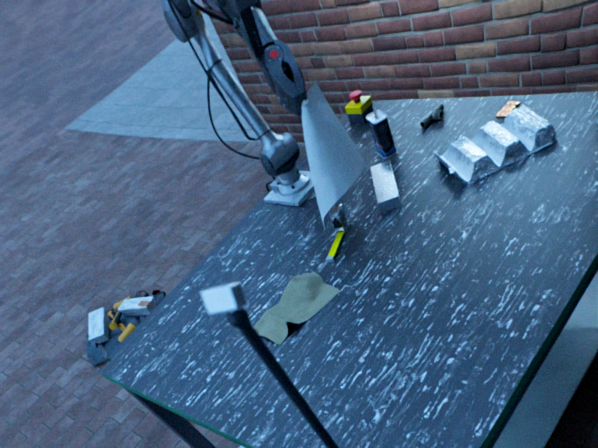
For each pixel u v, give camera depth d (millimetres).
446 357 1050
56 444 2550
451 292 1151
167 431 2351
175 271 3123
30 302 3492
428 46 2529
